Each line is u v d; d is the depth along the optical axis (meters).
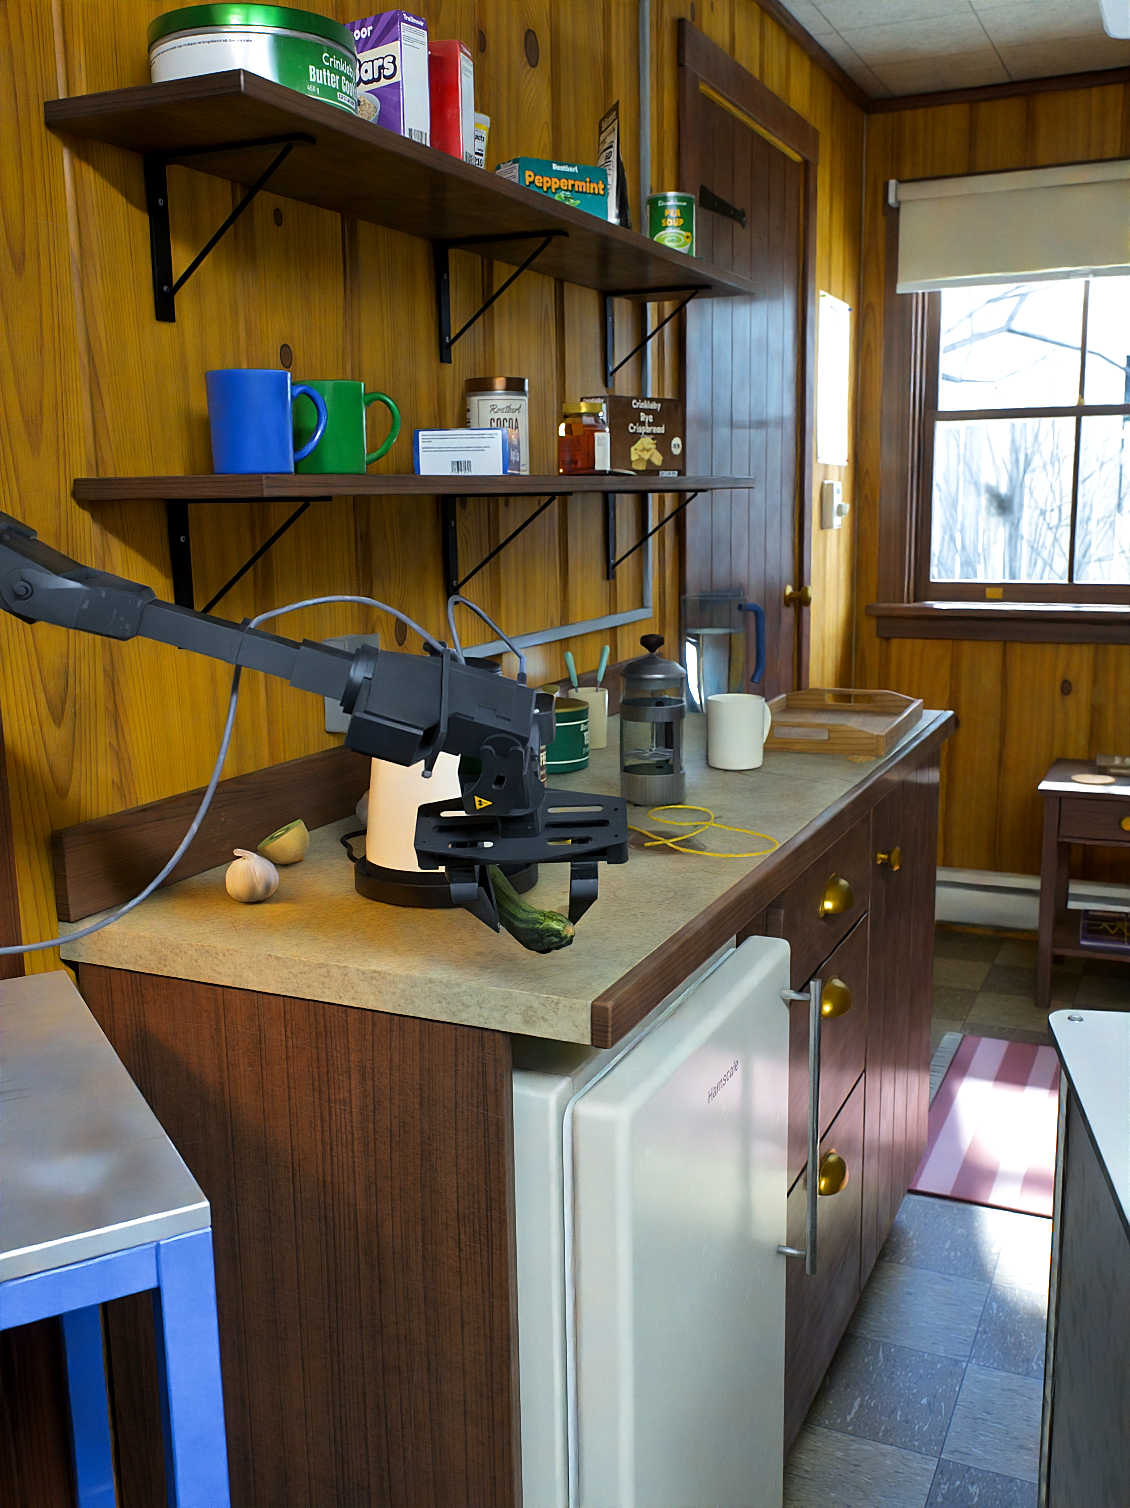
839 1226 1.928
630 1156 1.130
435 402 1.850
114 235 1.304
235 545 1.492
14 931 1.228
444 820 0.999
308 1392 1.264
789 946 1.537
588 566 2.328
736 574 3.053
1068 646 3.823
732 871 1.420
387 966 1.152
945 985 3.650
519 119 2.010
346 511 1.676
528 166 1.779
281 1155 1.228
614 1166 1.128
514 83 1.990
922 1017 2.421
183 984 1.242
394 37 1.399
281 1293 1.257
